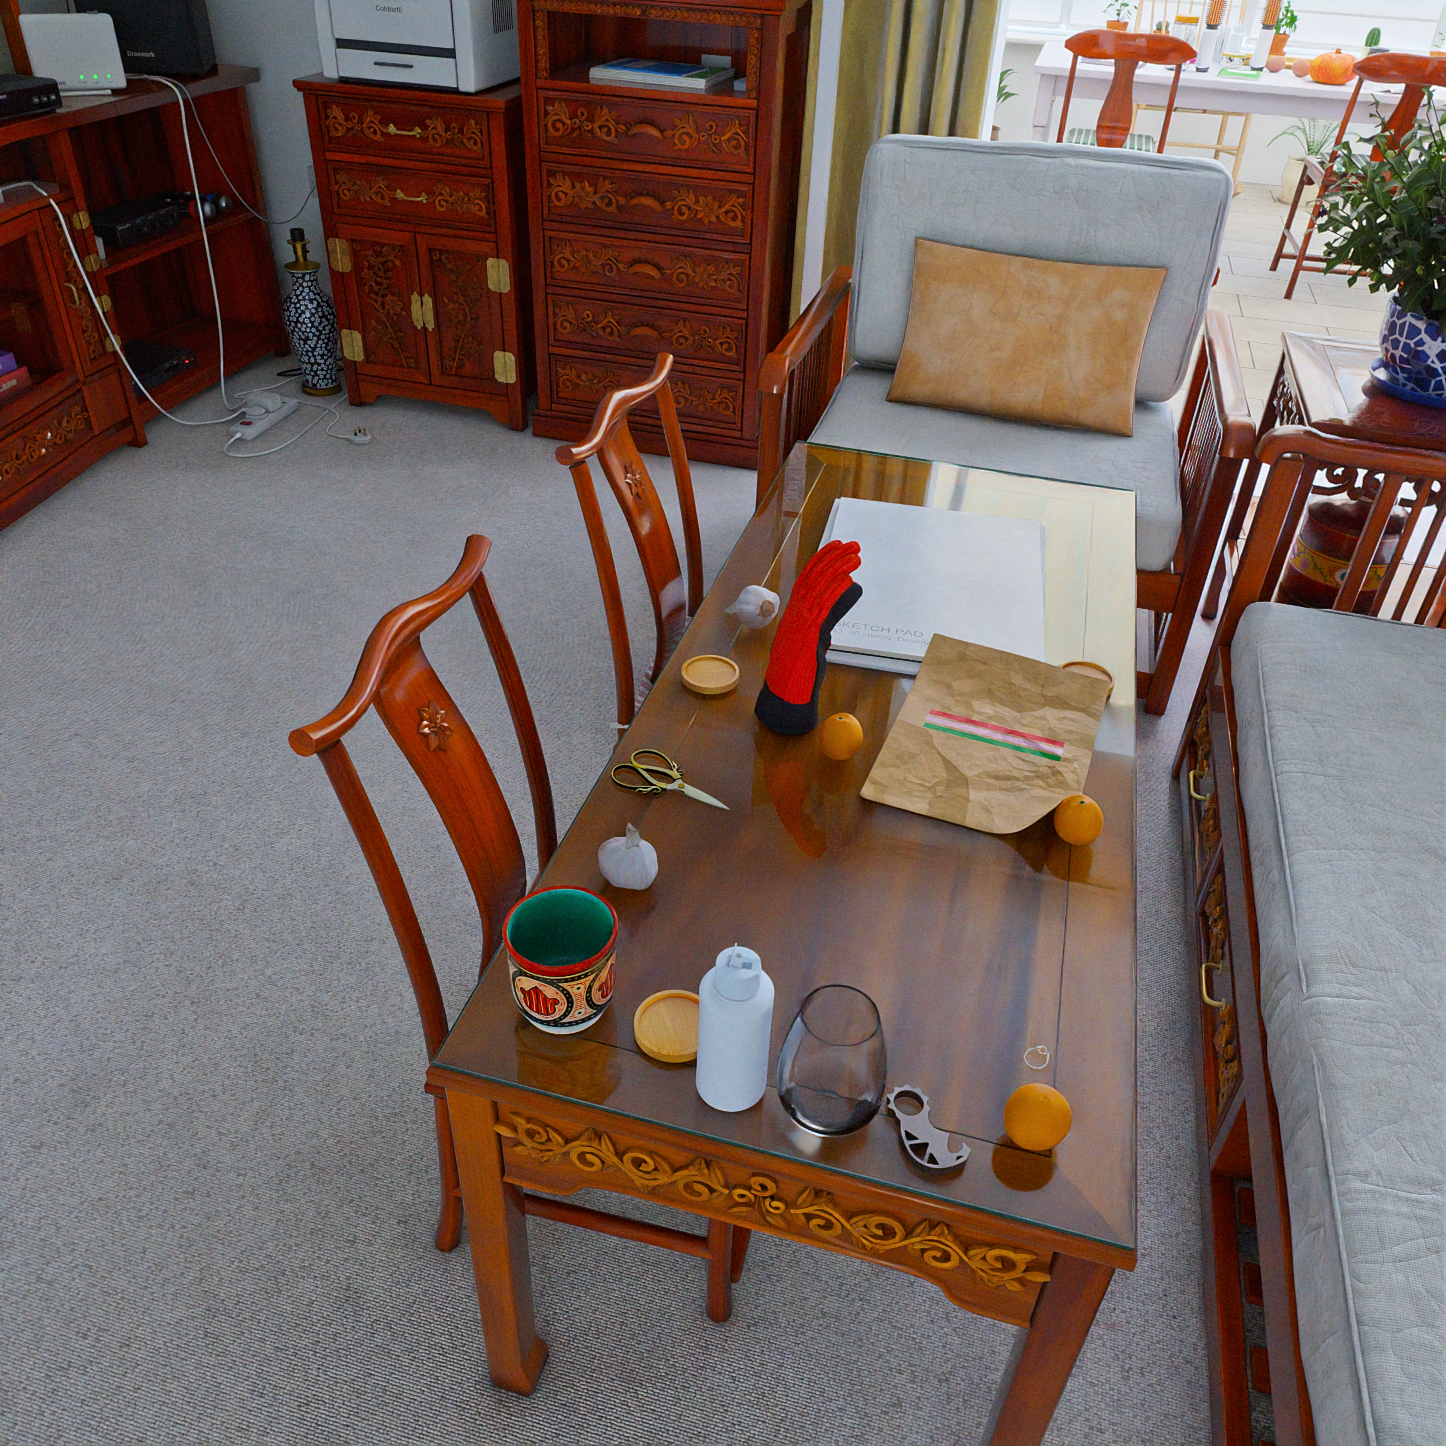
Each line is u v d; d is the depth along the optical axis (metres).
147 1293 1.379
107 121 3.310
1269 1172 1.244
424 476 3.142
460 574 1.243
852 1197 0.954
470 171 3.018
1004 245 2.472
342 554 2.789
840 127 3.041
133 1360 1.318
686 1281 1.417
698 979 1.077
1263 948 1.418
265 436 3.303
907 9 2.901
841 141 3.058
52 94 2.719
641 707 1.411
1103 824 1.274
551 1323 1.370
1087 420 2.444
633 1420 1.290
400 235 3.163
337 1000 1.733
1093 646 1.562
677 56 3.070
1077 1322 0.957
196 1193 1.481
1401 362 2.069
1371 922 1.347
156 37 3.098
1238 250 5.358
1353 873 1.414
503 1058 0.998
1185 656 2.585
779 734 1.379
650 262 3.029
